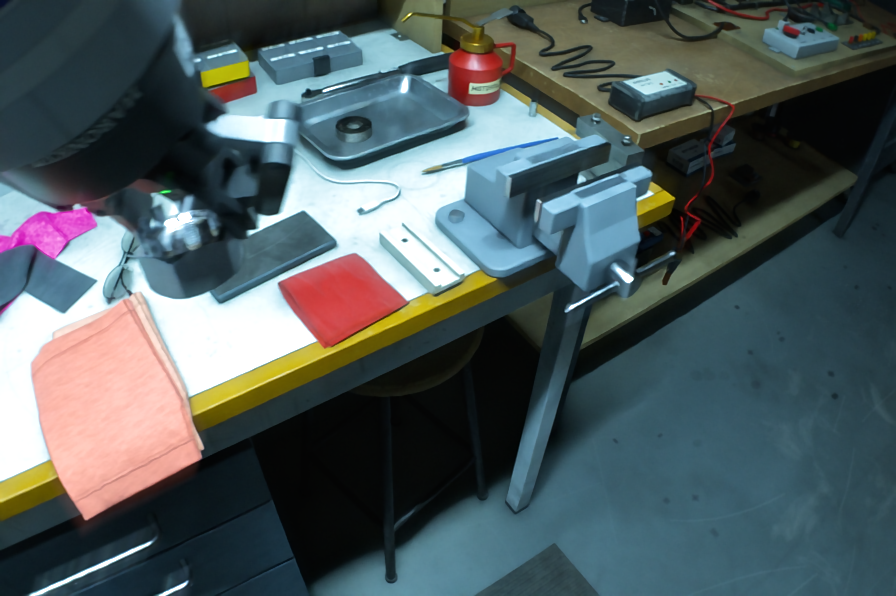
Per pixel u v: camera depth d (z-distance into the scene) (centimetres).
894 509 146.3
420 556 138.9
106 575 70.0
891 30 163.7
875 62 139.4
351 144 89.1
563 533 144.1
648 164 209.5
